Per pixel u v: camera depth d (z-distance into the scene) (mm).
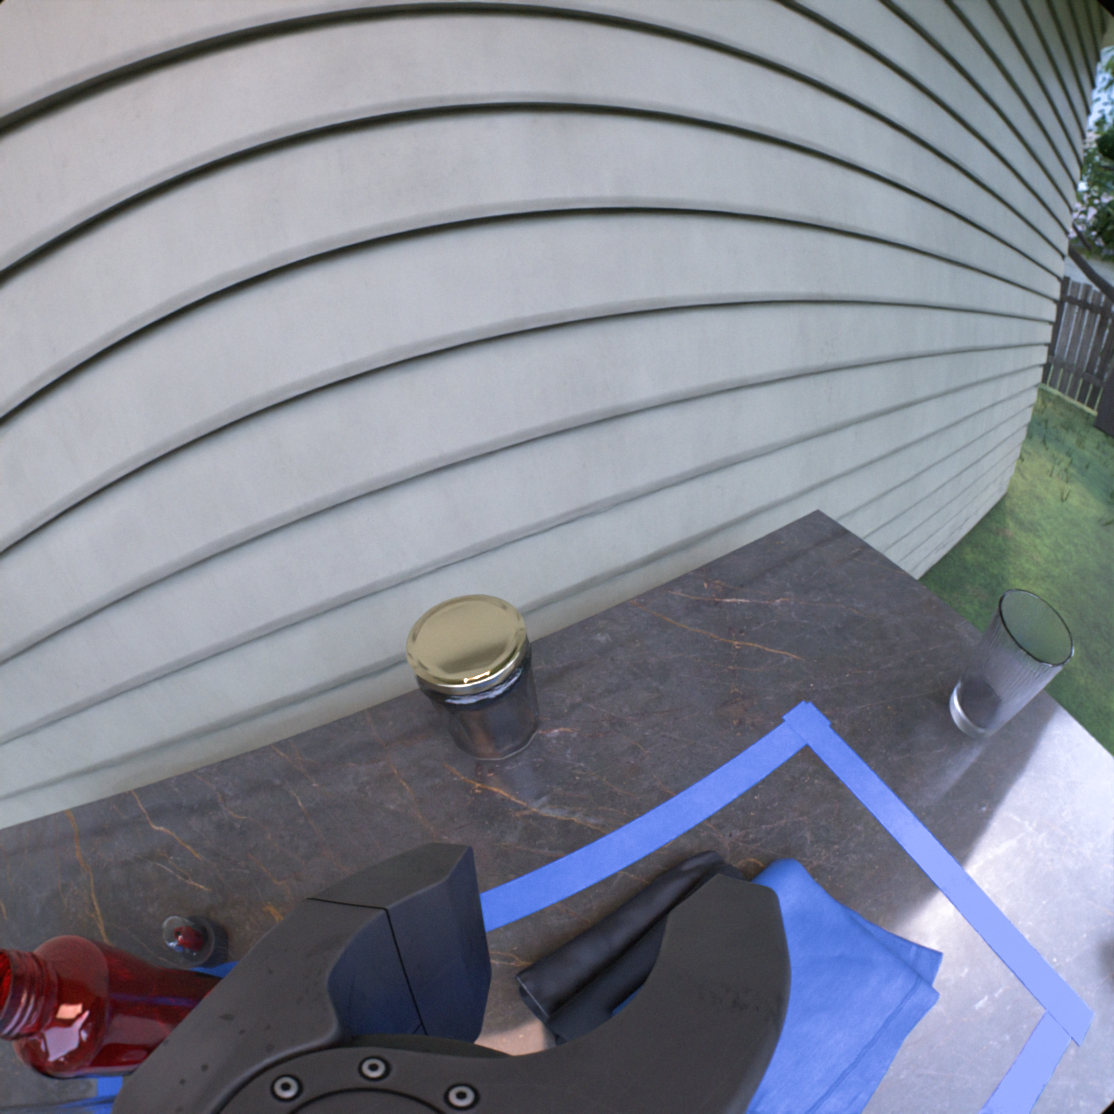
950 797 264
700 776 337
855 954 188
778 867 251
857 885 238
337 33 190
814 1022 156
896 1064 124
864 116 391
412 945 79
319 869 292
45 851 246
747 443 640
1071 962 118
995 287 782
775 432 656
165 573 377
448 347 413
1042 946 138
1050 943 136
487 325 405
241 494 387
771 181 419
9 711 321
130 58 122
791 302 546
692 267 455
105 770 449
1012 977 133
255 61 177
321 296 332
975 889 197
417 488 478
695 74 309
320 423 395
